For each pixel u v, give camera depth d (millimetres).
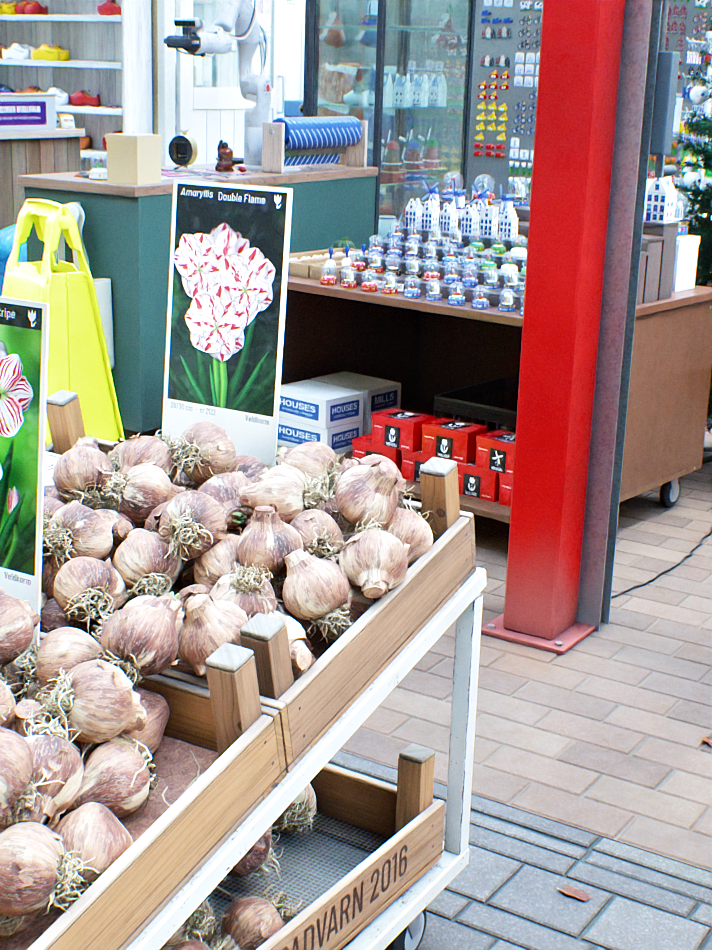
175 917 1475
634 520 4270
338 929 1865
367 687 1793
